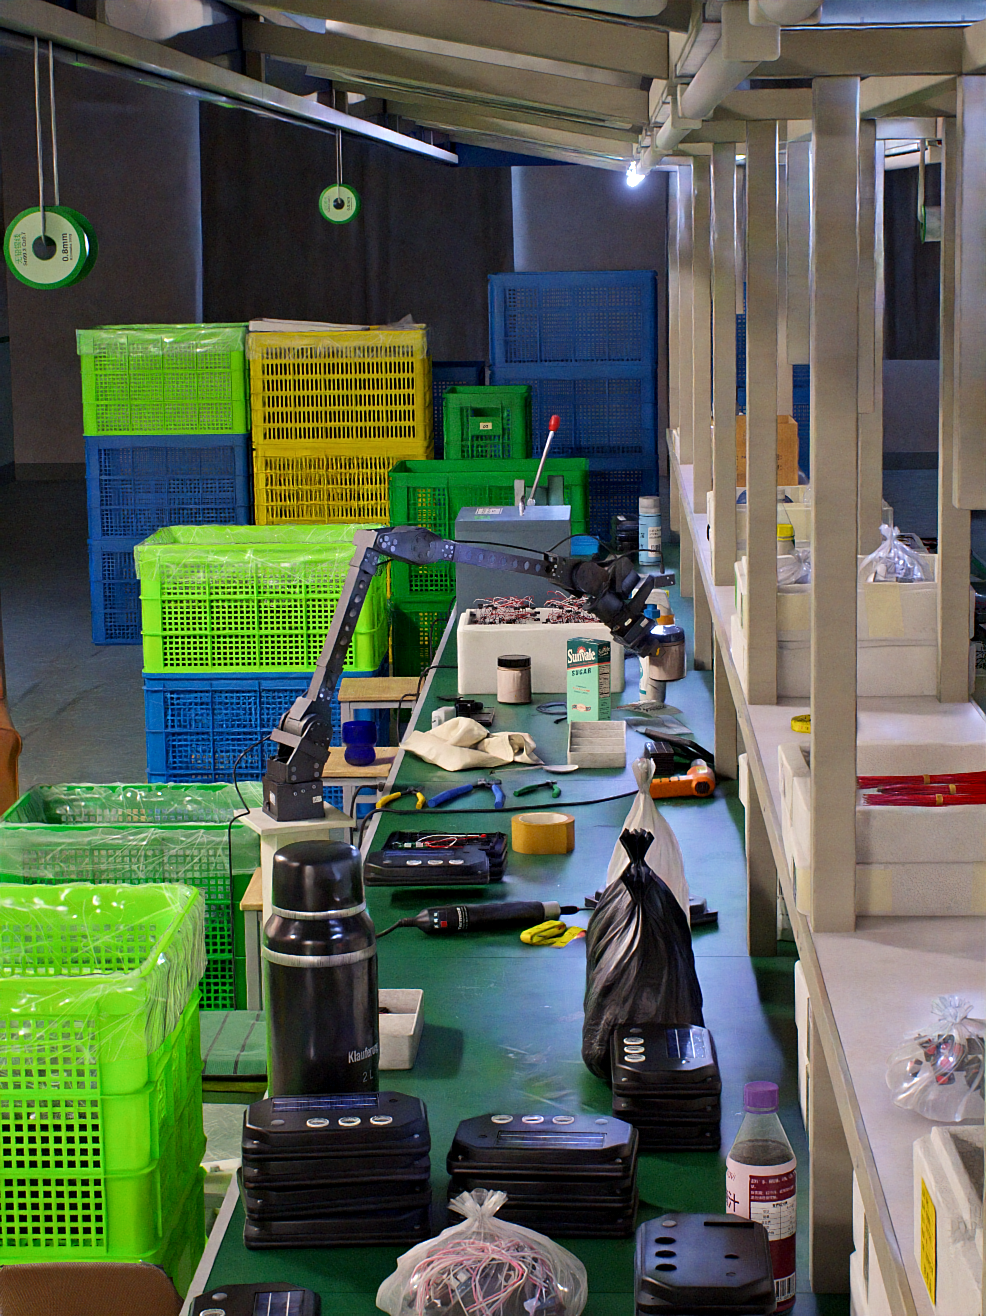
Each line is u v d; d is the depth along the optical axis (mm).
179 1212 3880
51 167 18629
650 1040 3115
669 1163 2982
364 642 8062
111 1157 3648
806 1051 3054
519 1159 2763
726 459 4893
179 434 11387
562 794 4881
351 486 10849
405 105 5998
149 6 2917
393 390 10784
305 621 8056
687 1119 3009
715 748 4978
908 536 7626
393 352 10813
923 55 2431
